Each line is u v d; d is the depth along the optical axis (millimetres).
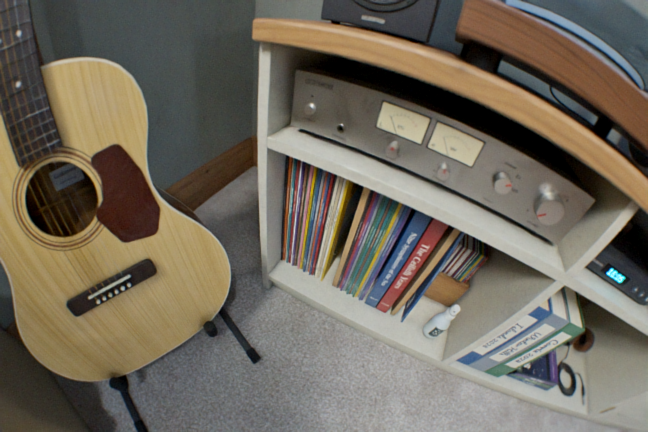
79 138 207
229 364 516
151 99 519
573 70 147
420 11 252
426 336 544
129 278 305
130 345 344
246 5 611
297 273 631
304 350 569
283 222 554
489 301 431
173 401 430
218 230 790
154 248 328
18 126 144
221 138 832
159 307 365
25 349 322
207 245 393
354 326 614
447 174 283
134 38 393
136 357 359
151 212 306
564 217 241
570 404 399
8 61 107
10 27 92
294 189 483
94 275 271
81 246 247
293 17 627
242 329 582
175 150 670
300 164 444
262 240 531
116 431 344
